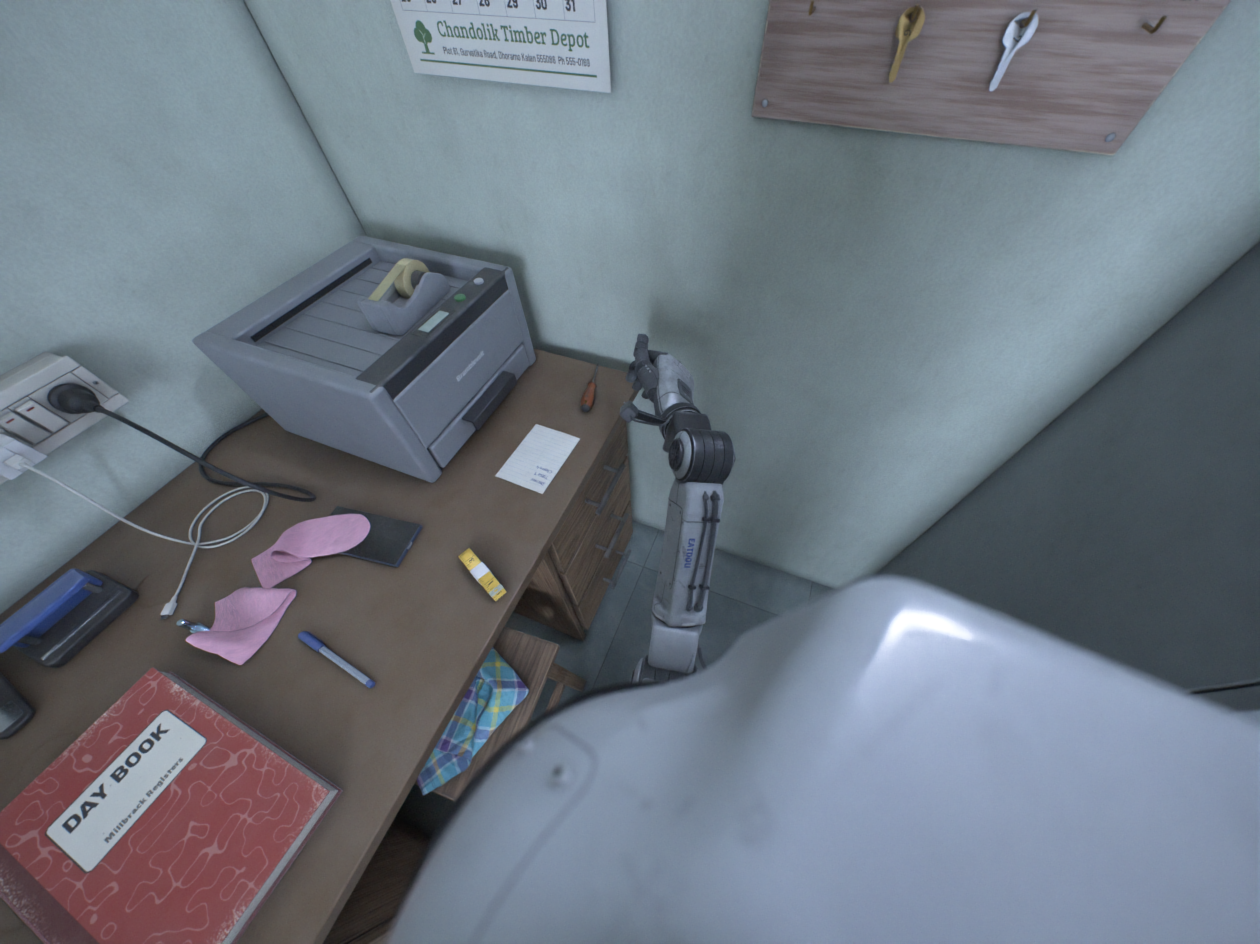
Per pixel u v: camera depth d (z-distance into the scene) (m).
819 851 0.063
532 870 0.079
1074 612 0.552
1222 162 0.437
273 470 0.768
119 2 0.560
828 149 0.544
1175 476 0.478
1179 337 0.527
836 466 0.974
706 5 0.485
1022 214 0.524
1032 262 0.557
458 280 0.794
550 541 0.695
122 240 0.623
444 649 0.585
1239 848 0.063
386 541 0.671
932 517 0.988
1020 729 0.072
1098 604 0.522
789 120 0.527
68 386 0.578
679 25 0.506
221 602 0.623
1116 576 0.510
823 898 0.060
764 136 0.558
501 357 0.816
